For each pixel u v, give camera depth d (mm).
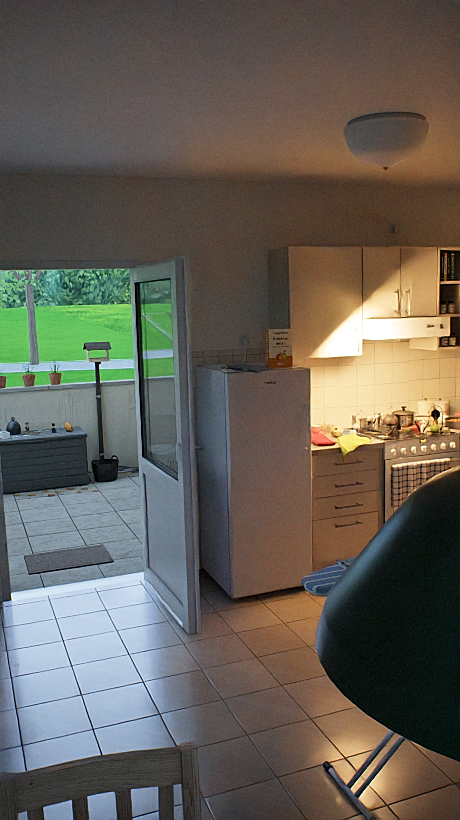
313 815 2554
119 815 1473
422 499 524
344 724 3105
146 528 4633
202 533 4844
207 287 4720
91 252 4421
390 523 545
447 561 463
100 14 1935
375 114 3064
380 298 4823
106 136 3358
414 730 428
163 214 4550
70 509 6520
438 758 2852
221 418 4309
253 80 2562
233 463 4247
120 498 6856
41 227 4295
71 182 4322
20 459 7102
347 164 4225
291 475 4398
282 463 4365
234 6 1908
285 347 4379
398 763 2830
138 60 2316
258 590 4422
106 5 1878
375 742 2971
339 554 4681
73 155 3761
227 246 4732
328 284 4668
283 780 2750
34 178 4243
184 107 2895
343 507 4592
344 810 2575
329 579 2466
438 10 1964
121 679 3532
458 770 2775
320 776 2767
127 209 4465
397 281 4853
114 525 6024
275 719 3157
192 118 3073
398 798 2629
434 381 5463
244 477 4285
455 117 3162
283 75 2513
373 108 2983
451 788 2673
